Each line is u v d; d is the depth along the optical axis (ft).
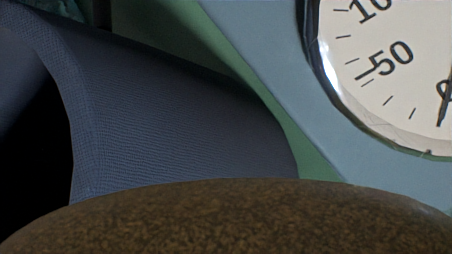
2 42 1.324
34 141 1.540
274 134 1.460
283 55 1.240
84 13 1.662
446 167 1.296
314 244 0.274
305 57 1.240
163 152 1.217
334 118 1.275
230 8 1.217
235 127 1.371
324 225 0.281
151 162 1.194
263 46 1.236
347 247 0.274
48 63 1.160
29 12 1.183
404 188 1.314
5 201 1.521
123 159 1.155
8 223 1.521
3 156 1.505
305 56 1.239
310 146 1.481
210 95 1.365
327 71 1.196
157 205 0.294
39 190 1.575
